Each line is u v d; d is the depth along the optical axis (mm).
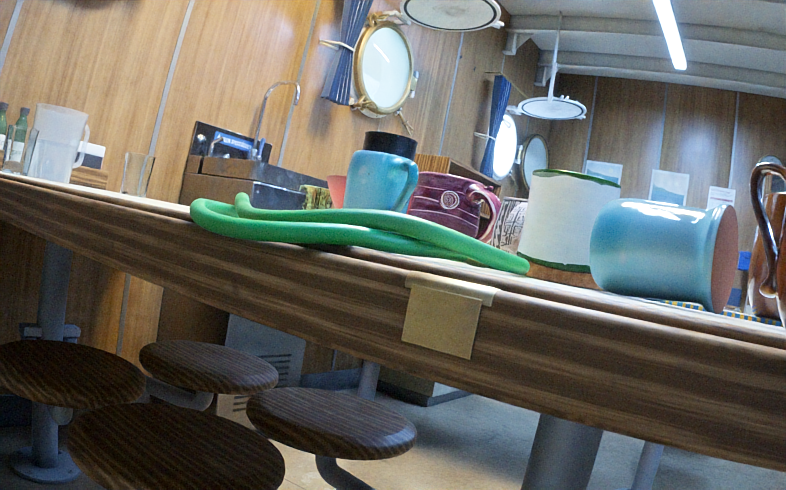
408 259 331
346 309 329
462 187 749
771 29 2848
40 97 1386
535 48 4246
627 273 413
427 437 2381
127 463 598
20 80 1317
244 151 2094
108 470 578
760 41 2931
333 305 334
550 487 605
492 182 3409
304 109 2338
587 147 4613
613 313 269
